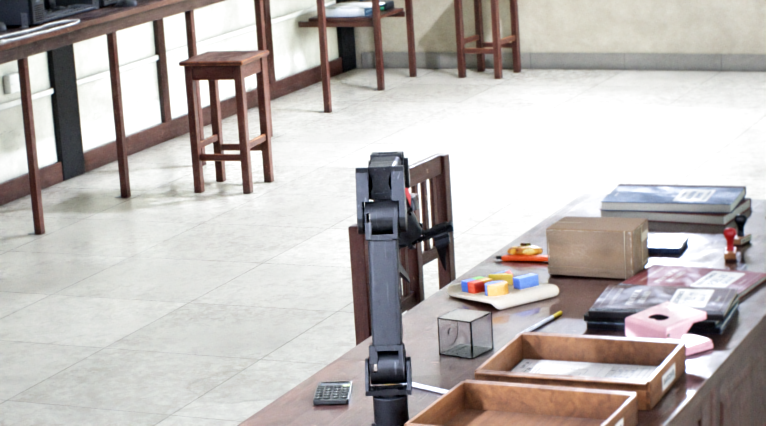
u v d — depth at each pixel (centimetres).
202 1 993.0
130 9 929.3
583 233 446.1
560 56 1224.7
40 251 850.9
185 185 963.2
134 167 1017.7
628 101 1100.3
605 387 359.0
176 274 793.7
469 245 803.7
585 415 353.4
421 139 1033.2
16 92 960.3
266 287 763.2
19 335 723.4
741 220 465.8
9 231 894.1
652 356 379.2
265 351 680.0
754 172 898.6
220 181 964.9
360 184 356.8
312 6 1235.9
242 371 659.5
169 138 1086.5
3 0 896.8
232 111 1147.6
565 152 973.3
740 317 409.0
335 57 1268.4
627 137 999.5
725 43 1175.9
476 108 1111.7
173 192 949.3
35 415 630.1
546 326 413.7
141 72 1061.3
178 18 1092.3
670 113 1056.1
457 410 361.4
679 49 1189.9
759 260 452.3
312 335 694.6
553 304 429.6
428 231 387.9
